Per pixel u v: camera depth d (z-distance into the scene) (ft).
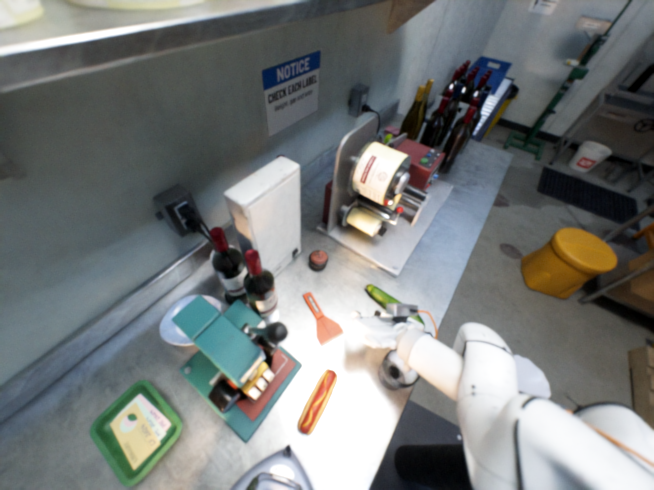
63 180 1.517
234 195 1.782
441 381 1.506
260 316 2.221
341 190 2.713
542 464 0.789
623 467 0.712
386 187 2.298
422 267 2.932
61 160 1.466
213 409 1.975
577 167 9.741
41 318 1.793
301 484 1.620
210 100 2.015
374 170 2.313
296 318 2.467
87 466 1.734
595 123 9.953
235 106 2.227
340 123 3.861
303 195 3.588
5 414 1.836
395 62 4.365
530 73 10.191
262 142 2.712
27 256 1.556
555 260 5.695
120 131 1.629
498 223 7.721
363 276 2.810
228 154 2.422
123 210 1.886
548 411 0.872
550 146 10.877
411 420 4.436
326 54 2.850
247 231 1.945
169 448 1.817
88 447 1.795
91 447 1.796
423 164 3.374
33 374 1.858
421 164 3.371
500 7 9.028
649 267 4.886
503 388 1.280
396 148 3.591
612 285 5.461
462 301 5.992
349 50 3.155
